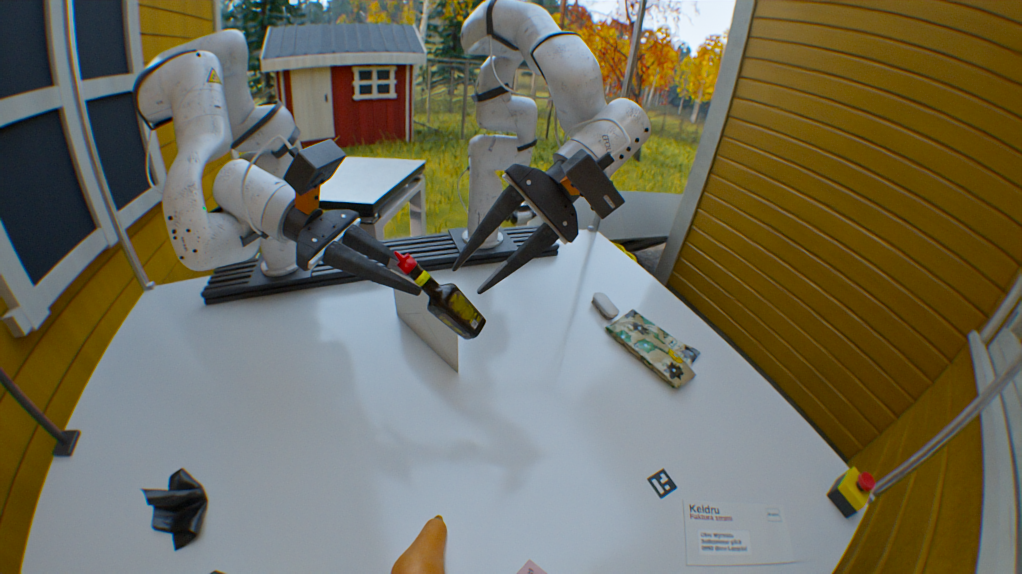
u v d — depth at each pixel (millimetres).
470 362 643
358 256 377
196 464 348
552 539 383
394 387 566
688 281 2215
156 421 373
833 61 976
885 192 929
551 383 623
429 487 426
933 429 521
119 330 495
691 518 407
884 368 1000
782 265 1519
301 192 315
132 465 293
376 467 436
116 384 389
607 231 2093
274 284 705
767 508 409
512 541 377
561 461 489
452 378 604
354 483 408
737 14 1338
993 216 479
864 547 417
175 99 262
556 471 473
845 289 1188
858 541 464
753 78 1418
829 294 1279
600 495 443
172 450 347
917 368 845
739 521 396
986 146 447
